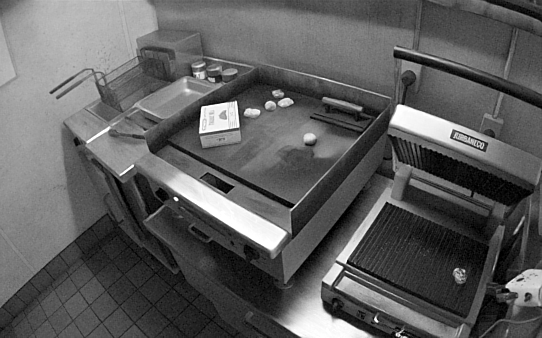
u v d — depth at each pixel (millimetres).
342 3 1040
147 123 1287
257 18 1295
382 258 847
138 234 1574
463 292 739
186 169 1007
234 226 792
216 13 1409
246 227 789
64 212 1608
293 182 914
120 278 1696
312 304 922
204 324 1506
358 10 1022
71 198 1631
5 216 1238
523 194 614
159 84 1596
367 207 1217
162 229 1155
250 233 775
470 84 930
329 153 1009
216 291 1109
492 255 837
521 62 773
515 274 603
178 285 1684
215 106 1143
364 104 1164
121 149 1151
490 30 786
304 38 1224
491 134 911
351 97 1181
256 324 1063
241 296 941
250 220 806
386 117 1100
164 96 1410
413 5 897
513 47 749
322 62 1243
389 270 816
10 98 1106
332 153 1009
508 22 627
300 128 1121
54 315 1434
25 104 1197
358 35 1082
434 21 886
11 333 1256
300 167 963
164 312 1547
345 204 1053
